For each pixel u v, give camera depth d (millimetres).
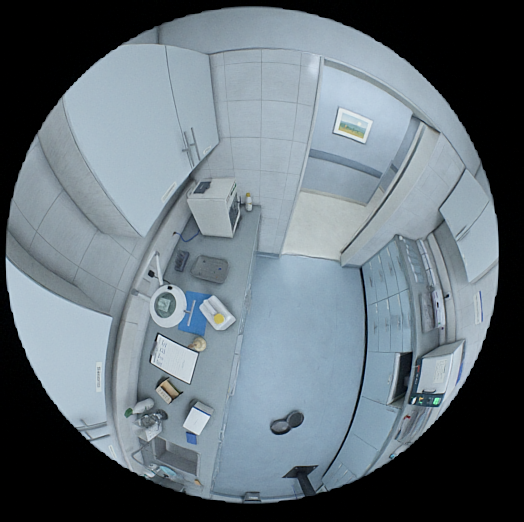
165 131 329
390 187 918
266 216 1360
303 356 1369
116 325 493
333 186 2469
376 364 957
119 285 540
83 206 259
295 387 1181
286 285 1811
